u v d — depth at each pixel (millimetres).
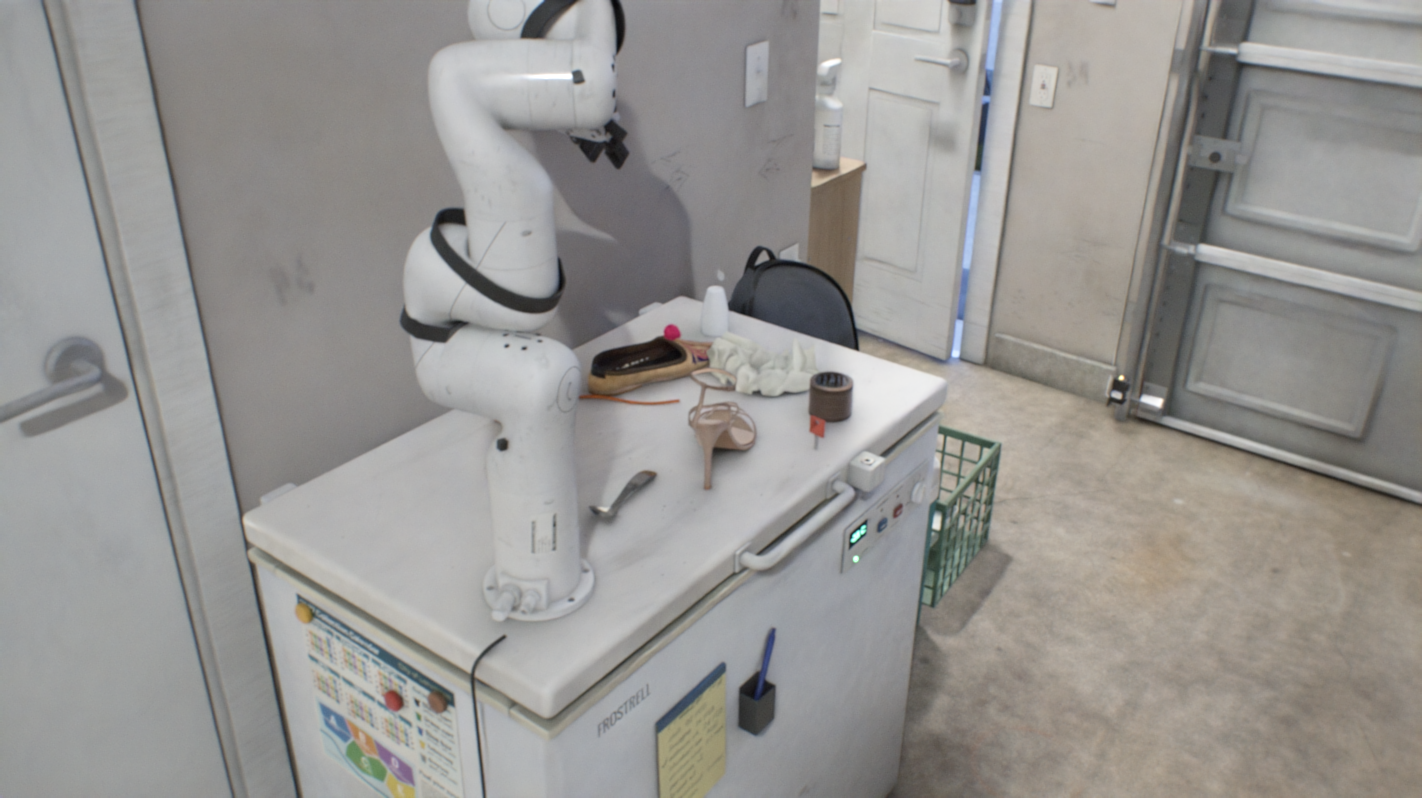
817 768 1896
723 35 2175
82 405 1400
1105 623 2709
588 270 2063
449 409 1890
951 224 3650
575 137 1713
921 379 1853
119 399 1435
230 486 1584
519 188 1111
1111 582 2844
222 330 1520
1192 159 3173
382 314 1723
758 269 2229
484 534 1470
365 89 1587
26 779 1483
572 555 1333
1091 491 3197
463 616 1330
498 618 1290
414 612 1338
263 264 1540
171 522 1540
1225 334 3344
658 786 1481
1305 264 3149
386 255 1698
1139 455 3367
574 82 1110
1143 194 3348
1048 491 3194
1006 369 3797
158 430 1486
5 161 1253
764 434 1696
